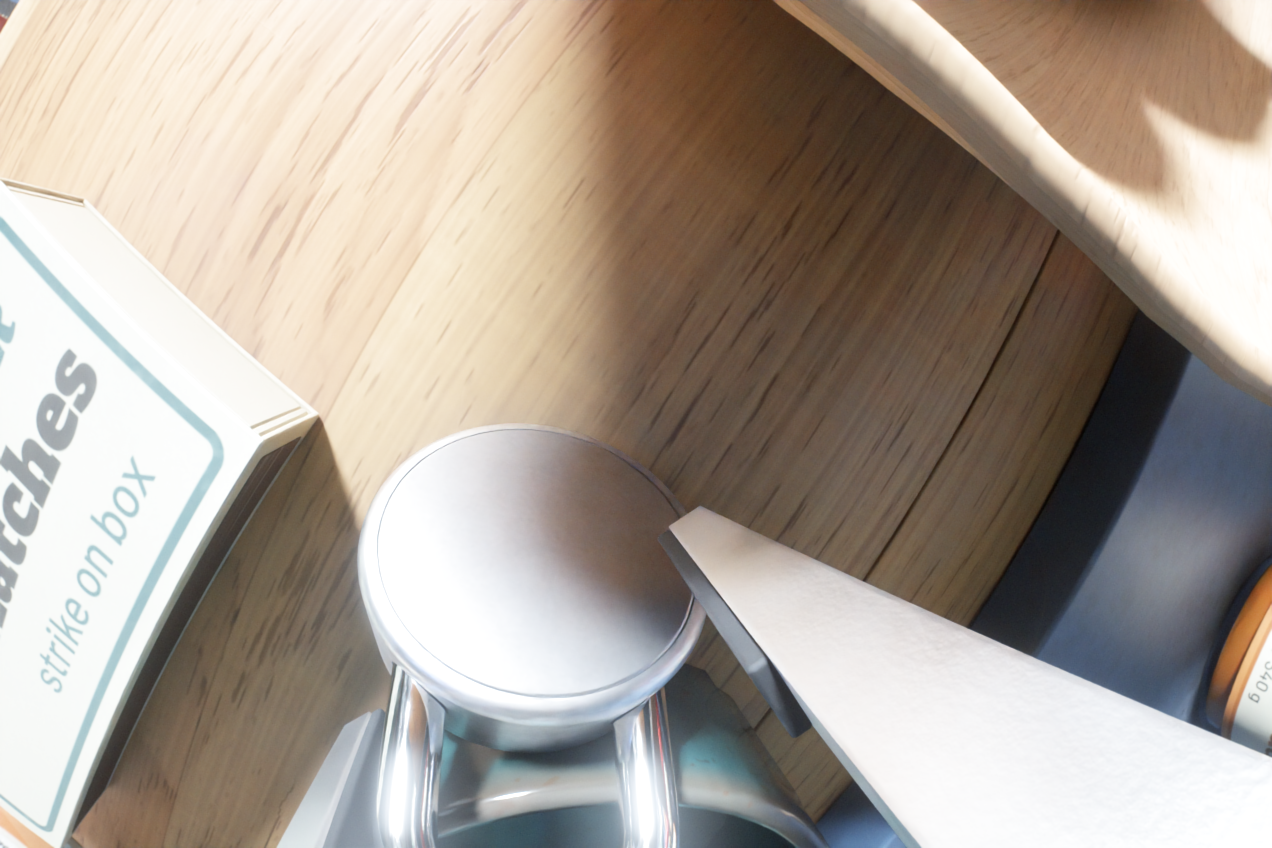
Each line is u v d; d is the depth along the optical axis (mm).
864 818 121
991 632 123
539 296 96
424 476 76
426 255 91
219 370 74
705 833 116
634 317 100
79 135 71
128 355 62
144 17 70
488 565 69
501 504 76
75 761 68
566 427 101
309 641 98
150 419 64
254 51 77
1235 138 83
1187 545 119
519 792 62
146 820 96
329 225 86
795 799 80
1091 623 113
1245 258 62
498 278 94
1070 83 83
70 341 59
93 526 64
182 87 75
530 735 62
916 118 104
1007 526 128
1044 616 113
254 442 68
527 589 68
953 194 109
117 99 72
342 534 96
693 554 61
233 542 89
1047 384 123
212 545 74
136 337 62
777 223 102
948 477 121
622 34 90
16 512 60
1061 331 122
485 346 96
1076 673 115
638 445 105
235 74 77
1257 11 84
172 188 78
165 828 97
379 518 69
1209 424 112
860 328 110
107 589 66
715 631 115
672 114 95
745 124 98
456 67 86
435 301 93
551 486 81
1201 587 125
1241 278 56
